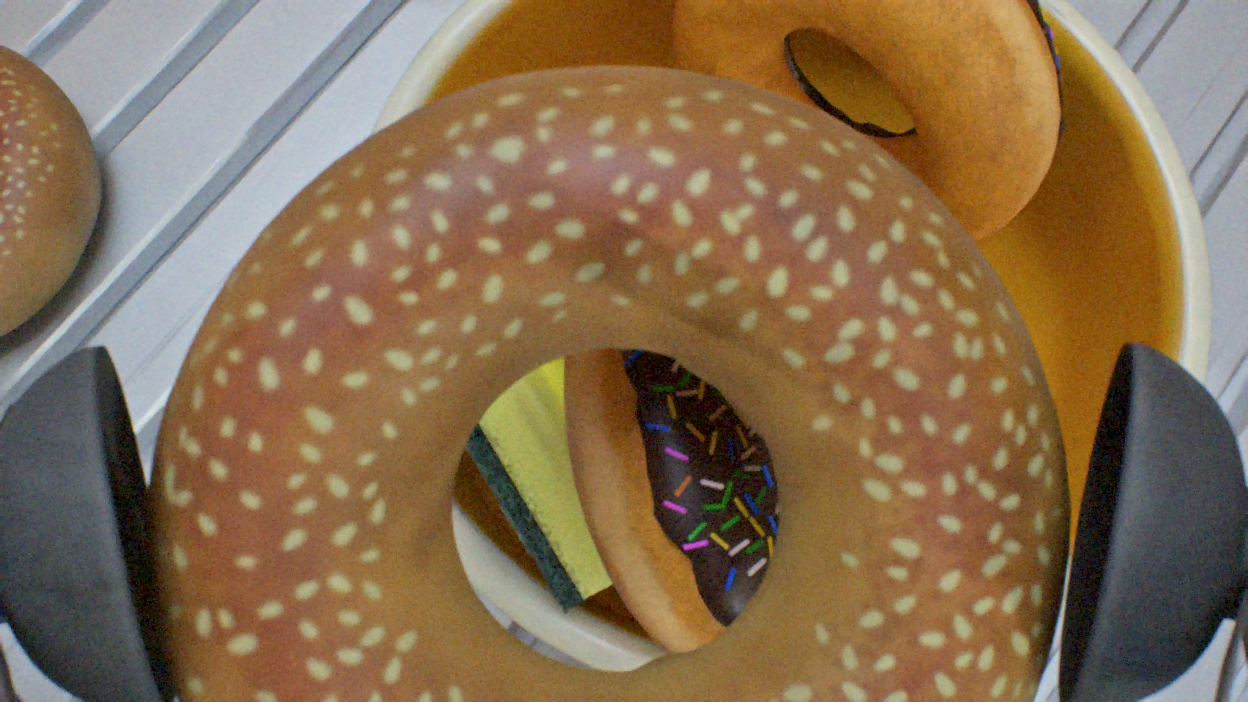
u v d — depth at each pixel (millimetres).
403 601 97
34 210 263
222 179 304
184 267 290
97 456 84
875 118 289
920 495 93
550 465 177
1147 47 308
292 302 90
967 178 213
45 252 266
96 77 308
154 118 304
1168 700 249
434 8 311
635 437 139
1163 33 300
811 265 92
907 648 93
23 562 83
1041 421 95
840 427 95
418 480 99
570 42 261
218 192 306
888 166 98
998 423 92
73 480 83
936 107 202
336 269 90
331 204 94
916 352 92
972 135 202
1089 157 233
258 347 90
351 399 92
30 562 82
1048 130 204
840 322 93
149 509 98
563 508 178
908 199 96
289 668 91
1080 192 241
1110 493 116
